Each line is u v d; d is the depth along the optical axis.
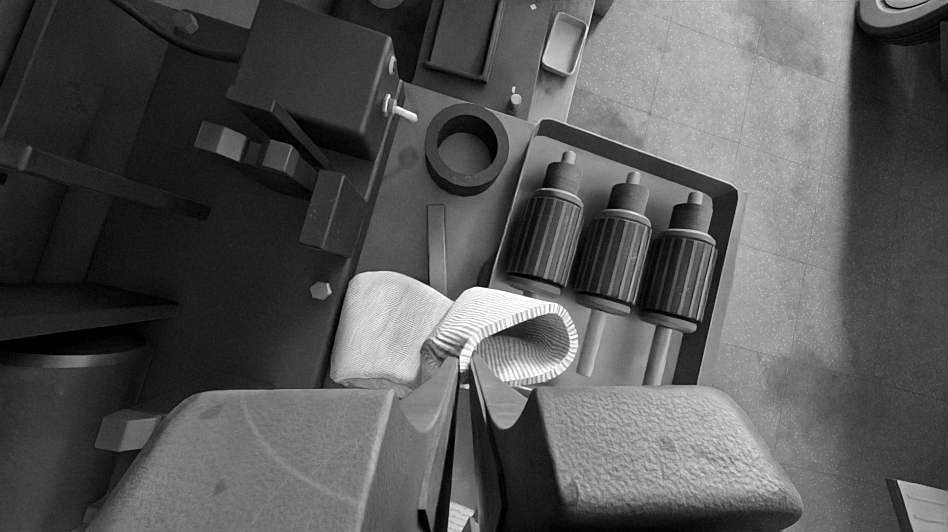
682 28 1.369
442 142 0.318
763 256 1.361
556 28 0.695
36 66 0.235
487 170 0.286
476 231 0.317
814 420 1.352
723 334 1.319
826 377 1.370
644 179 0.342
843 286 1.404
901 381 1.417
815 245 1.397
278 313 0.263
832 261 1.403
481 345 0.156
